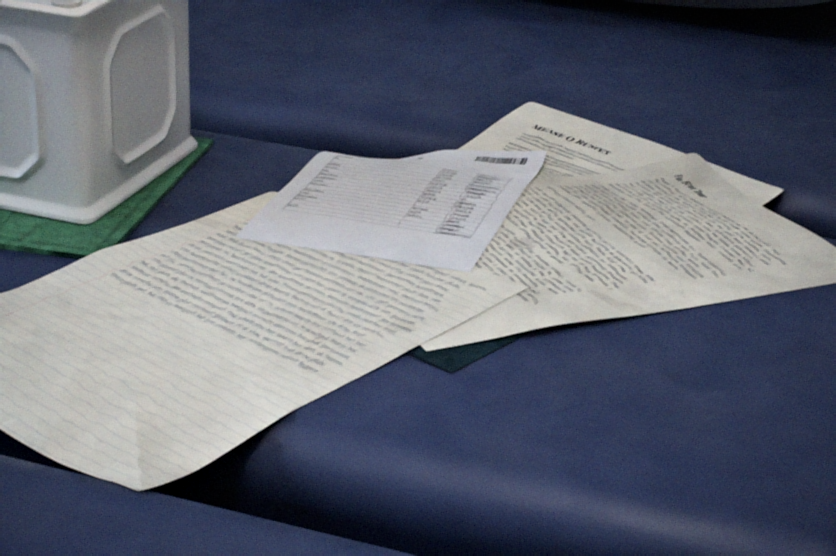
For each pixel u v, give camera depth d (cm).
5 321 98.5
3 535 80.0
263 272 105.2
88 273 104.1
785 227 114.4
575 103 133.8
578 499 85.3
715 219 114.7
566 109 132.6
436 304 102.1
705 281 106.4
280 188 117.1
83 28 105.2
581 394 93.6
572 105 133.4
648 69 141.5
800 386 95.2
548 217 113.8
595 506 85.0
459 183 118.2
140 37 112.0
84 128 107.8
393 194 116.3
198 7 152.1
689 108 133.7
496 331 99.3
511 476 86.7
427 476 87.4
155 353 95.8
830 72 142.5
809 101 136.1
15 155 109.9
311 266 106.1
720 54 145.6
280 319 99.9
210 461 87.3
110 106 109.5
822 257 110.1
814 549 82.1
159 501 83.4
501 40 146.9
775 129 130.3
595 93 136.0
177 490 91.5
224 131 133.6
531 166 122.7
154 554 79.1
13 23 106.1
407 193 116.5
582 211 114.7
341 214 112.9
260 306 101.3
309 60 140.6
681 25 152.4
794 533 82.9
